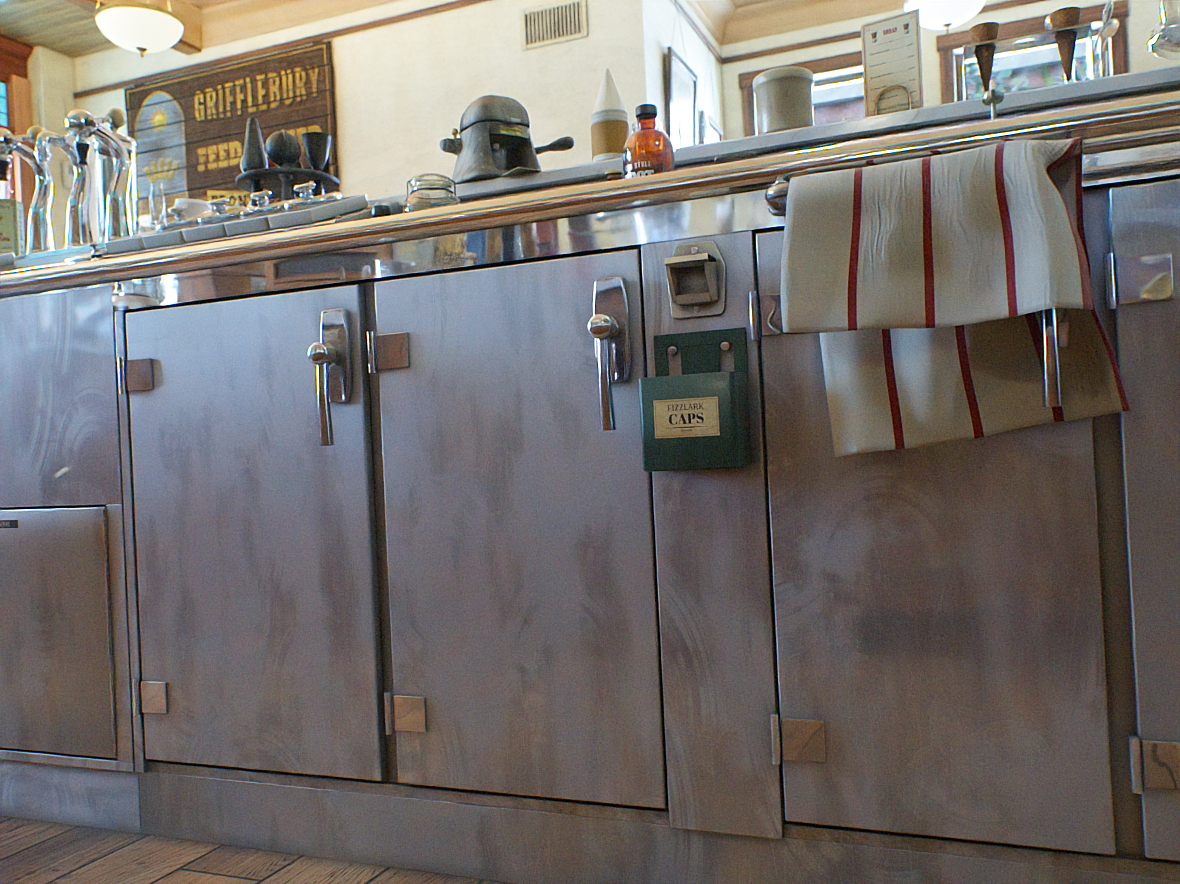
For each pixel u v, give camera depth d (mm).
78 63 8115
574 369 1181
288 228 1995
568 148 2102
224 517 1384
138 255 1429
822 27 7736
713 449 1050
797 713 1086
